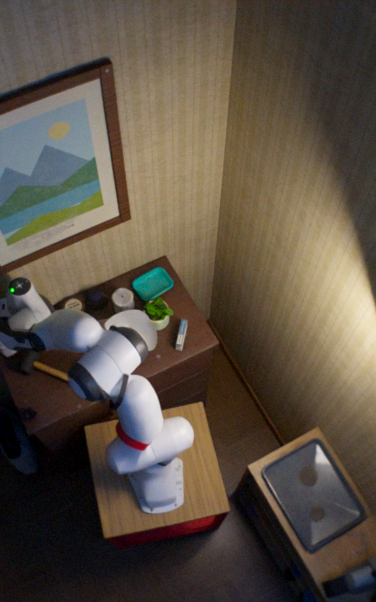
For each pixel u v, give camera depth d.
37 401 1.842
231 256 2.144
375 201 1.167
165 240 2.043
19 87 1.214
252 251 1.930
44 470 2.506
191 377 2.142
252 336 2.317
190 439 1.584
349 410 1.734
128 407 1.380
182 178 1.793
